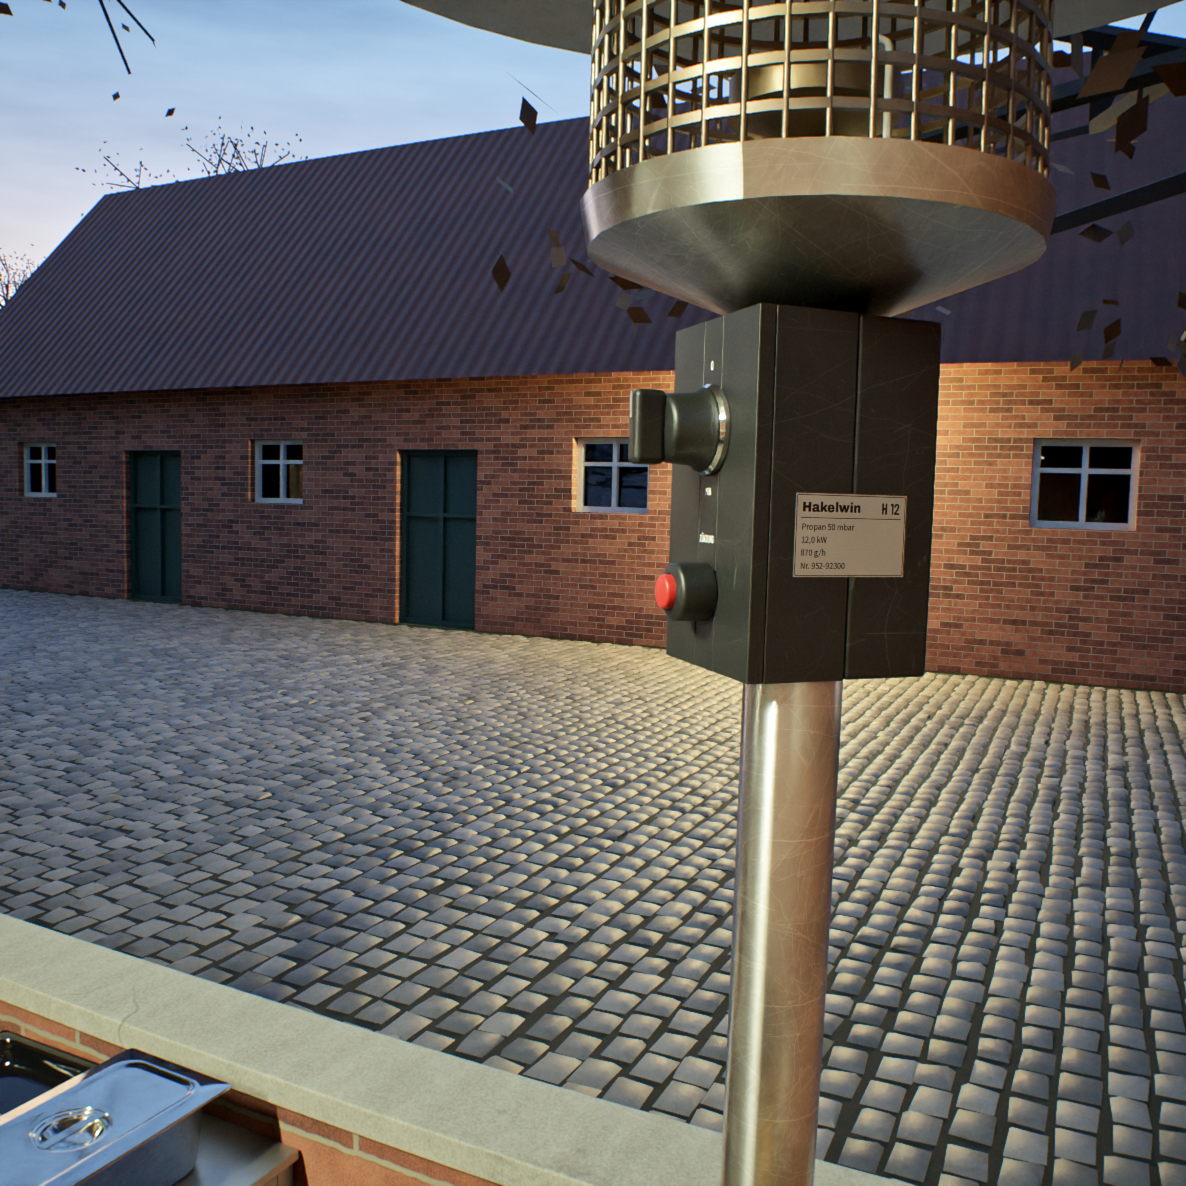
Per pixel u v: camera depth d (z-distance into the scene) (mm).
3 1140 1126
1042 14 524
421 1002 3628
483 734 7743
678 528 648
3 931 1696
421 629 13692
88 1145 1129
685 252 557
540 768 6794
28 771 6346
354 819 5671
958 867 5127
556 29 924
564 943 4155
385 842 5276
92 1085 1246
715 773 6828
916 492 589
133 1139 1140
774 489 560
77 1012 1461
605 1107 1261
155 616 14311
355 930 4218
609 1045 3357
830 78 482
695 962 3971
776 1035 629
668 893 4672
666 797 6223
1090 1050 3366
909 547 591
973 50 660
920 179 486
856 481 576
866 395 573
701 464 595
